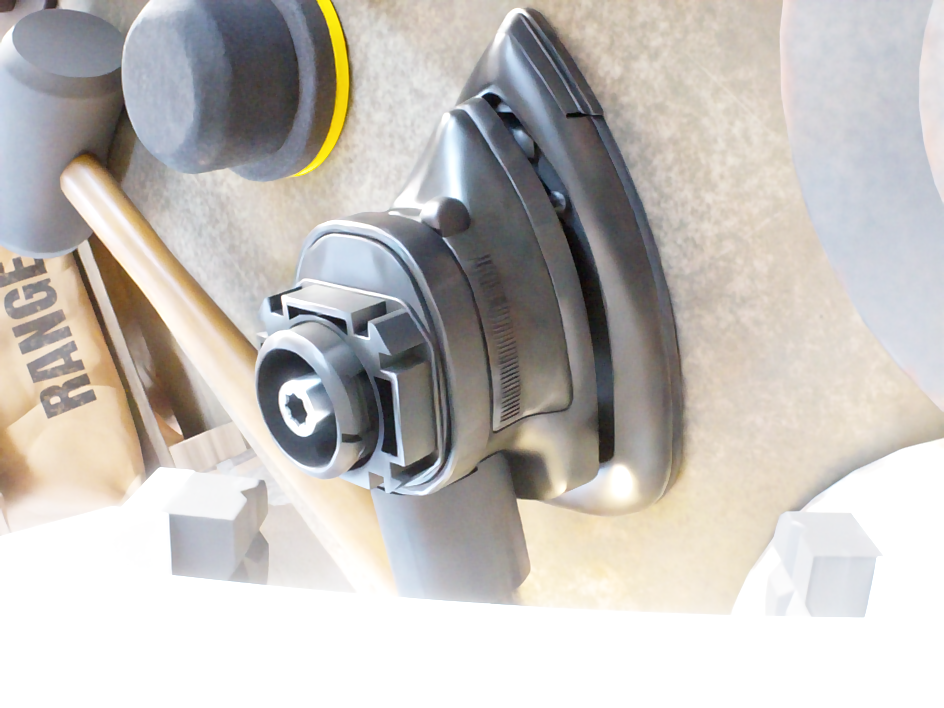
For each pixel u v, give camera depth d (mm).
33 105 387
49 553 102
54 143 403
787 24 173
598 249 264
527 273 256
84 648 71
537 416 263
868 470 243
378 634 77
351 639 76
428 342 232
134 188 450
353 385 232
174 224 435
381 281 239
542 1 274
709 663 75
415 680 71
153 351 1235
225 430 1135
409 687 70
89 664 69
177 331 396
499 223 254
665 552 302
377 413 236
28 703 63
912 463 234
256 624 77
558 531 330
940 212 165
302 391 235
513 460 276
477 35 293
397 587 278
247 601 80
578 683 72
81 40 402
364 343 229
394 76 320
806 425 258
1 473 984
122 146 448
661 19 251
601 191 263
